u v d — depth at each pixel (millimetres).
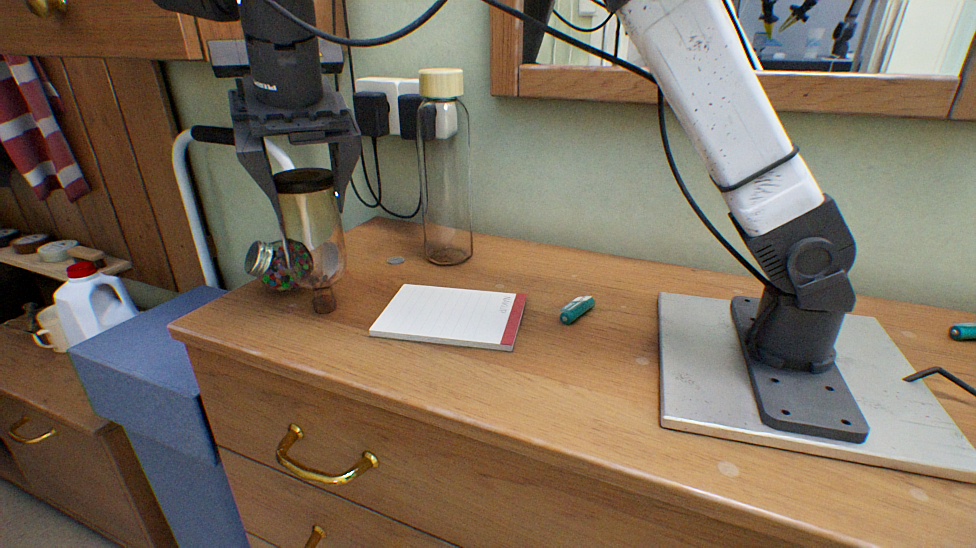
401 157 784
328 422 512
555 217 719
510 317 536
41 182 1064
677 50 346
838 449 367
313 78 433
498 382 454
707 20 335
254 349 502
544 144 681
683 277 639
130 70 907
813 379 420
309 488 583
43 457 1109
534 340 514
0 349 1123
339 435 514
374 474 516
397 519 534
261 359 497
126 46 566
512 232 757
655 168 635
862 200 559
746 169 373
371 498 537
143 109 935
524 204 730
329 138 444
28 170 1034
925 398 414
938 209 534
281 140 870
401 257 693
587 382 453
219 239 1050
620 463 370
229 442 617
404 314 544
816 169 565
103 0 552
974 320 543
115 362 741
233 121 454
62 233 1242
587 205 692
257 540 701
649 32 341
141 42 554
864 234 571
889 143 528
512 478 433
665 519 381
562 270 659
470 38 664
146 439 818
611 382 453
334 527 596
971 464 352
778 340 429
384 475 510
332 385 467
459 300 571
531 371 468
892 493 345
